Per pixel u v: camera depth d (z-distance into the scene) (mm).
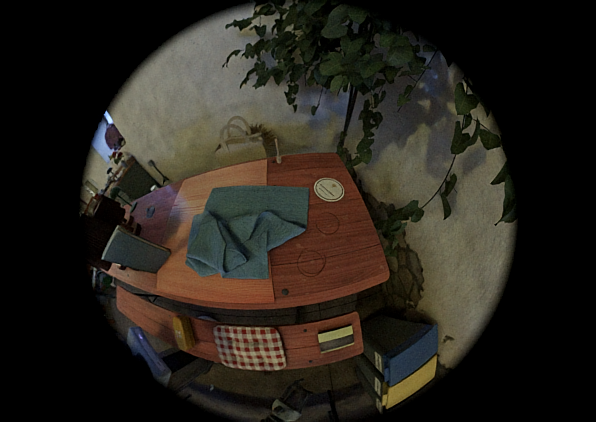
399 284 662
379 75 426
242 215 352
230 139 638
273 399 328
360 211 368
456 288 237
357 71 184
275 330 396
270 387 414
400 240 685
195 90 517
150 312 318
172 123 662
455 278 257
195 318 390
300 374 509
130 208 366
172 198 403
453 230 304
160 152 841
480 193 158
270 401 308
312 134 1207
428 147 370
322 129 1158
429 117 292
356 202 384
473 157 156
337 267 289
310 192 401
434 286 374
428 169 410
